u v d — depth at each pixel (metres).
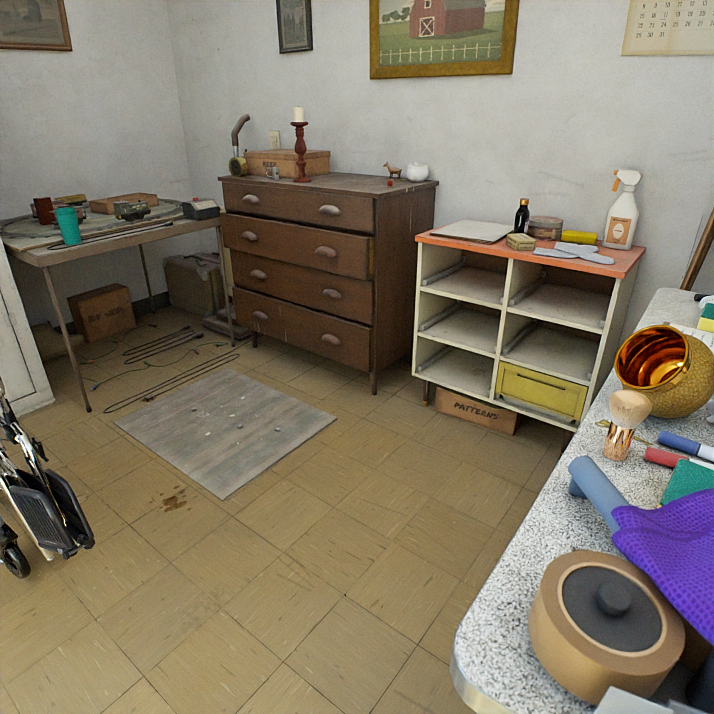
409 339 2.184
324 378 2.279
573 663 0.335
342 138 2.192
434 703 1.011
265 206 2.038
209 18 2.407
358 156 2.176
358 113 2.091
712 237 1.411
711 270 1.505
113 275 2.781
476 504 1.545
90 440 1.851
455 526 1.464
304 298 2.102
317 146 2.296
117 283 2.785
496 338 1.839
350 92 2.076
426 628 1.169
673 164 1.464
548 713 0.343
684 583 0.357
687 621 0.356
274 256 2.076
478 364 2.047
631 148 1.519
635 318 1.707
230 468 1.701
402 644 1.133
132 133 2.630
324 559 1.358
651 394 0.644
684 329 0.953
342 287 1.939
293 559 1.358
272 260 2.139
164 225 2.086
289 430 1.903
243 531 1.450
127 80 2.521
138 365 2.403
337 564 1.343
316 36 2.071
